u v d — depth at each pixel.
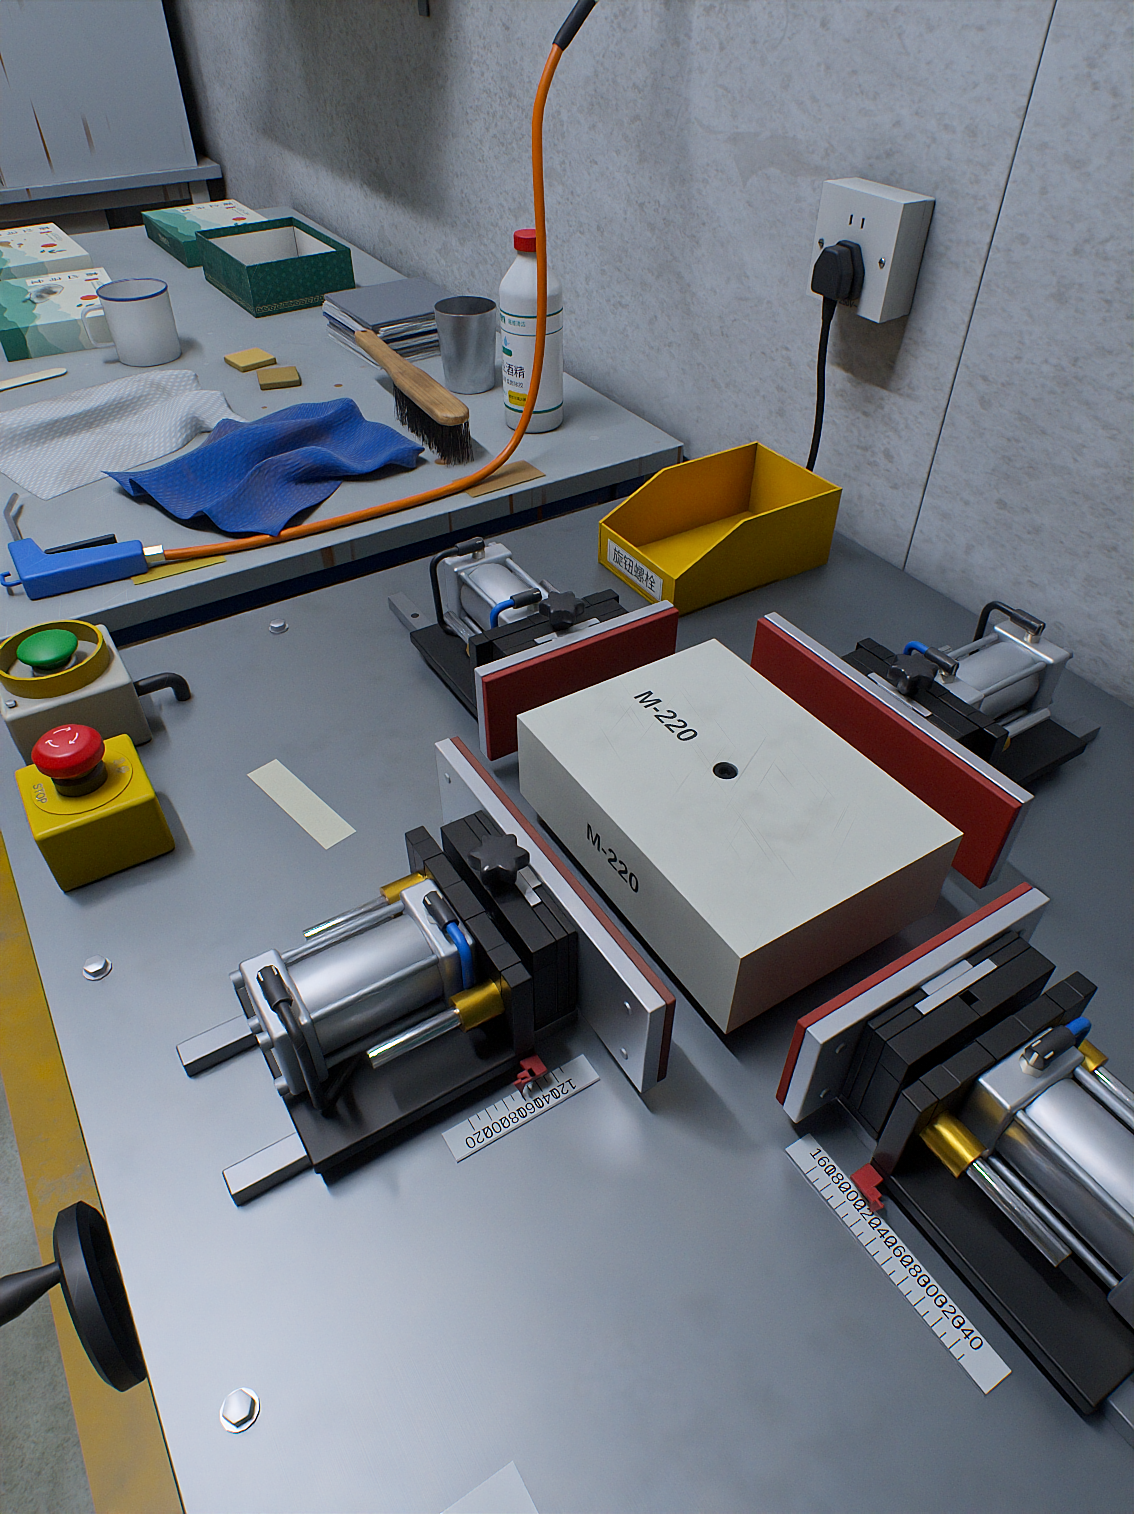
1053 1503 0.381
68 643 0.676
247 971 0.472
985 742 0.606
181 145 2.134
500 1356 0.420
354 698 0.757
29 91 1.949
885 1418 0.403
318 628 0.828
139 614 0.870
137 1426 1.079
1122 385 0.673
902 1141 0.435
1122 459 0.692
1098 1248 0.406
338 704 0.752
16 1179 1.285
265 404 1.182
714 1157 0.485
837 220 0.783
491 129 1.223
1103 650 0.758
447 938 0.486
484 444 1.098
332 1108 0.481
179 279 1.552
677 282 1.028
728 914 0.486
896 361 0.826
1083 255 0.665
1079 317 0.682
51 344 1.297
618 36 0.972
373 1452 0.394
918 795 0.604
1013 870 0.625
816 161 0.823
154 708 0.748
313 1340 0.424
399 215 1.528
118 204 2.150
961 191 0.723
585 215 1.122
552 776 0.588
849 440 0.902
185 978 0.564
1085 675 0.779
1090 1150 0.409
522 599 0.692
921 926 0.592
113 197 2.138
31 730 0.663
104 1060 0.525
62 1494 1.034
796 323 0.907
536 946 0.475
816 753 0.576
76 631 0.710
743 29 0.839
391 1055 0.465
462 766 0.565
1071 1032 0.430
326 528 0.948
